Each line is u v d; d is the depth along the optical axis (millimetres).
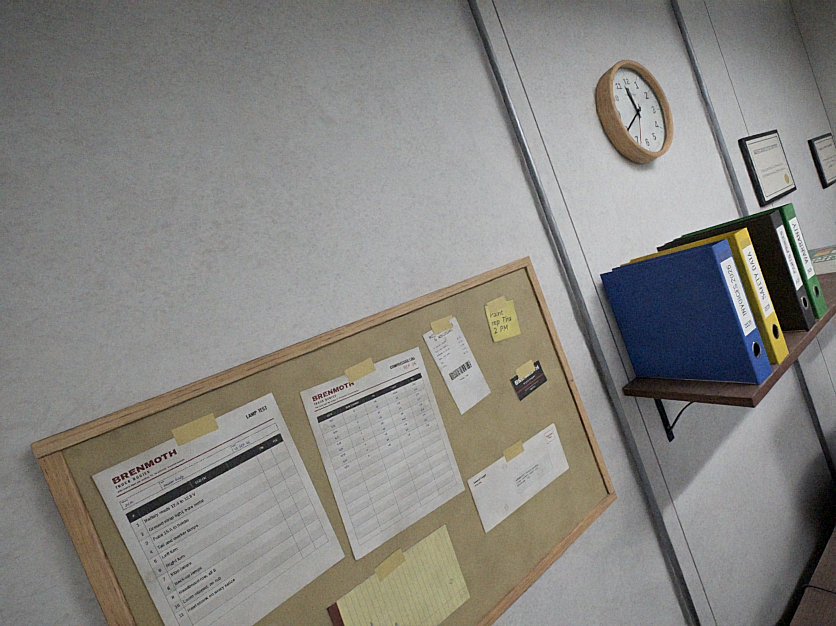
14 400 410
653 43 1183
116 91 494
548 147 881
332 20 660
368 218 639
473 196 754
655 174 1082
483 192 768
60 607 405
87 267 455
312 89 624
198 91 541
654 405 932
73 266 449
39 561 402
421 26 752
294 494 513
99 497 422
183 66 537
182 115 527
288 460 515
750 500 1078
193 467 464
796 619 921
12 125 441
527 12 914
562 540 716
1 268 420
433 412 629
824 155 1759
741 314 679
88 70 483
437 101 745
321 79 634
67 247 449
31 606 395
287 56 612
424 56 745
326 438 543
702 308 715
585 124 960
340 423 555
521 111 855
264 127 578
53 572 406
